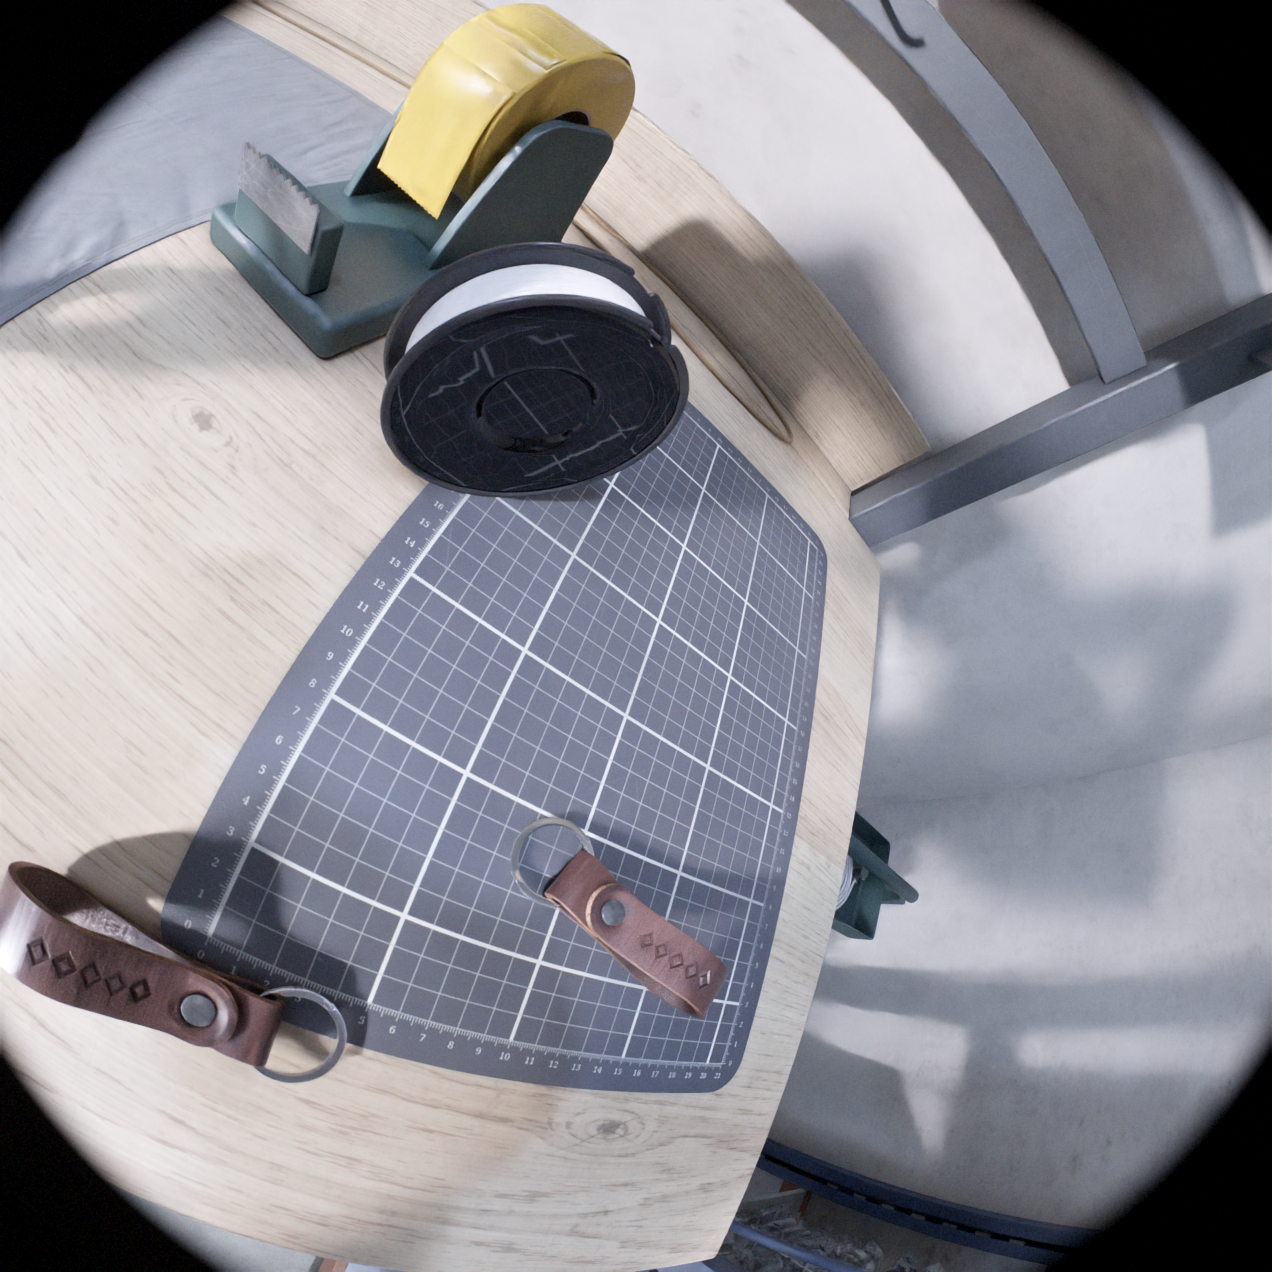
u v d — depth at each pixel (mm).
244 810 107
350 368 162
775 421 380
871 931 641
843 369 356
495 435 156
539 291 108
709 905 197
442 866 138
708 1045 174
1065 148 165
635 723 200
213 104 124
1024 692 570
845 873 685
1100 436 257
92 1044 57
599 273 119
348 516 150
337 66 190
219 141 128
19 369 74
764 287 328
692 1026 172
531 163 149
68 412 89
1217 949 305
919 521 388
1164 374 198
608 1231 117
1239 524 269
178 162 114
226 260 131
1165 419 262
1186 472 278
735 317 357
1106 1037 360
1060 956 491
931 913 710
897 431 376
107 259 95
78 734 82
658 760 202
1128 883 471
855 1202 397
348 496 152
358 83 199
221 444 125
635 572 224
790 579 310
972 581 489
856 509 417
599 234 311
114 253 97
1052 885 572
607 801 182
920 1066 532
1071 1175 258
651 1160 140
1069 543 398
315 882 113
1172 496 301
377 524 157
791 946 224
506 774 160
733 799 223
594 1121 135
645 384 143
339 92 185
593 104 142
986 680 586
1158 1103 243
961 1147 393
